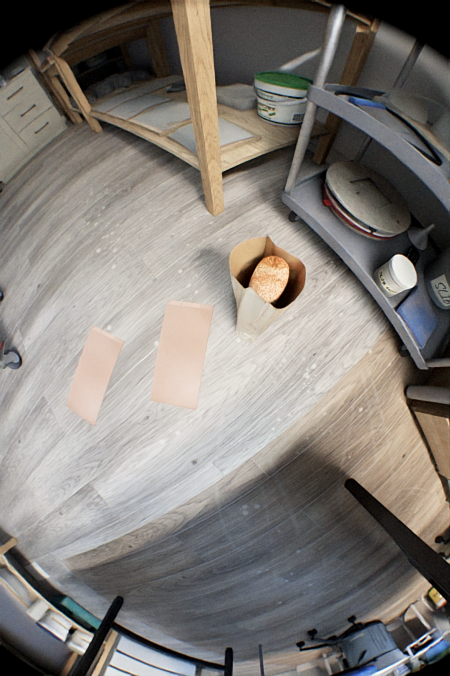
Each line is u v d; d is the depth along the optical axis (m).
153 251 0.646
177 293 0.635
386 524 0.328
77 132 0.746
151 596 0.555
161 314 0.632
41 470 0.604
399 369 0.606
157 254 0.645
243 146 0.458
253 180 0.661
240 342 0.622
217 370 0.619
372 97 0.182
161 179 0.670
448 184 0.138
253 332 0.524
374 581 0.533
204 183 0.506
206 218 0.651
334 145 0.565
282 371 0.615
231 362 0.619
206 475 0.599
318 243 0.639
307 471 0.593
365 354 0.612
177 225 0.651
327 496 0.585
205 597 0.555
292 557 0.568
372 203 0.447
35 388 0.626
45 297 0.648
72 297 0.644
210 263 0.639
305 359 0.616
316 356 0.616
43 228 0.675
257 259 0.411
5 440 0.614
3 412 0.623
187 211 0.655
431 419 0.472
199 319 0.626
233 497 0.592
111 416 0.615
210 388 0.616
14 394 0.626
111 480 0.601
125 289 0.640
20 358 0.622
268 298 0.337
